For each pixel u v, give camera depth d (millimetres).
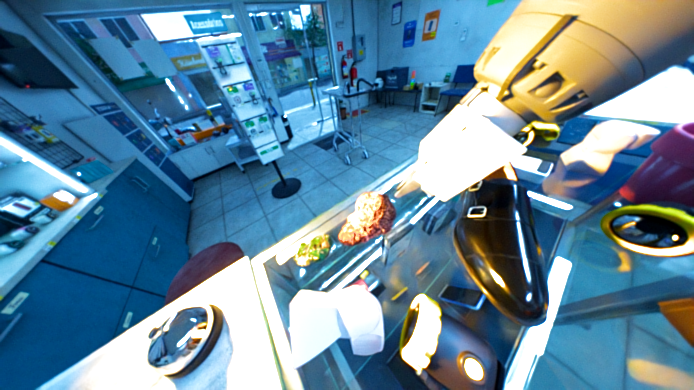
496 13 2170
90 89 1765
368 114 3921
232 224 1699
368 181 1897
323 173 2183
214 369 189
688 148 201
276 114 2991
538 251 192
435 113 3126
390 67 3868
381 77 4060
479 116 125
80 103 1534
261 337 208
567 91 97
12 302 463
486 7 2214
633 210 202
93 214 821
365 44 3504
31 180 759
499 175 311
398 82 3498
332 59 3447
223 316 234
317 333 147
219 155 2656
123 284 781
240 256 652
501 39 115
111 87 1924
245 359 193
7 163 696
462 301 465
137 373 195
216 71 1068
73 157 1183
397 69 3364
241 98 1202
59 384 195
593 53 84
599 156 309
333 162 2368
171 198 1663
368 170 2070
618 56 81
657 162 232
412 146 2372
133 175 1324
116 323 669
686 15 67
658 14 69
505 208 220
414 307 193
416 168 224
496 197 231
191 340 186
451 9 2511
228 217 1798
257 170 2572
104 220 858
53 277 571
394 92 4054
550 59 94
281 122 3017
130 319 723
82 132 1327
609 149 295
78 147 1286
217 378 182
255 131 1378
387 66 3917
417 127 2878
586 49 85
